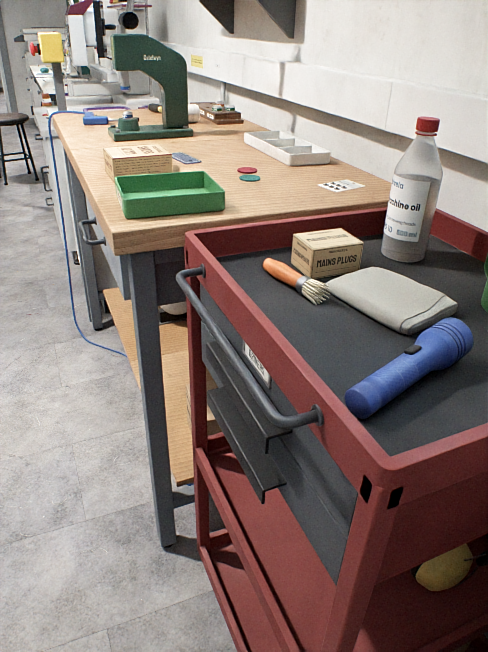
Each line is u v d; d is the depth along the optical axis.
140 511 1.341
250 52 1.685
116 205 0.865
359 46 1.156
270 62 1.471
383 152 1.153
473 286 0.683
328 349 0.541
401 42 1.028
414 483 0.365
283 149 1.192
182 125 1.375
